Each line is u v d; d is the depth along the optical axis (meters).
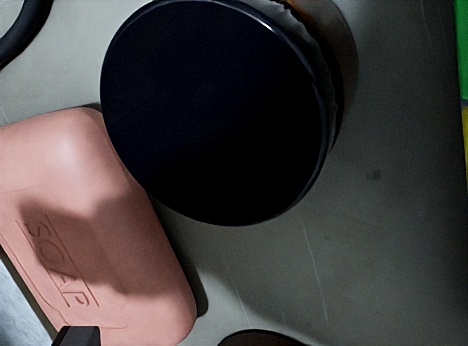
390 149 0.127
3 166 0.145
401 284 0.146
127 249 0.148
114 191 0.143
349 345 0.166
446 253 0.135
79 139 0.136
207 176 0.103
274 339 0.171
